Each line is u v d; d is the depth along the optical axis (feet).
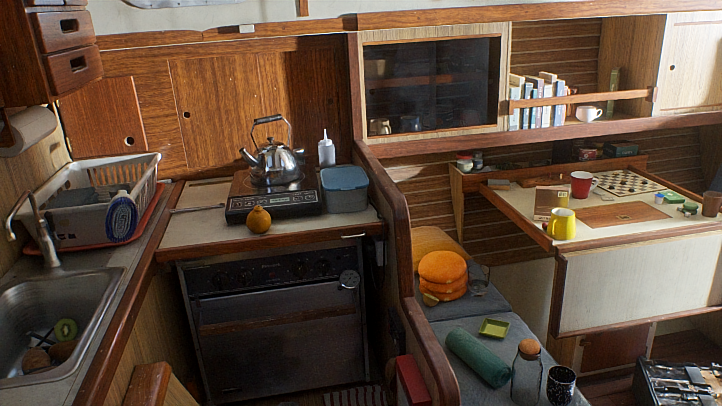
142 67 5.660
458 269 5.991
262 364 5.450
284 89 6.087
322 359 5.568
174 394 3.654
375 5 5.764
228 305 5.109
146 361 4.009
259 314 5.213
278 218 4.994
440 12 5.874
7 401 2.784
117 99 5.685
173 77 5.777
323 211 5.098
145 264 4.186
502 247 8.105
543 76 7.150
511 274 8.023
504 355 5.133
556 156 7.958
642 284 5.970
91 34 4.822
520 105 6.789
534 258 8.150
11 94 3.803
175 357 4.935
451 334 5.155
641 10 6.303
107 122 5.756
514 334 5.449
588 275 5.765
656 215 6.306
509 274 8.020
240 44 5.760
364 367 5.790
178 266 4.862
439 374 3.569
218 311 5.114
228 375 5.424
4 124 3.919
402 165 7.945
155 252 4.353
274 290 5.142
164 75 5.734
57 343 3.861
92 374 2.931
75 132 5.732
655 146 8.755
